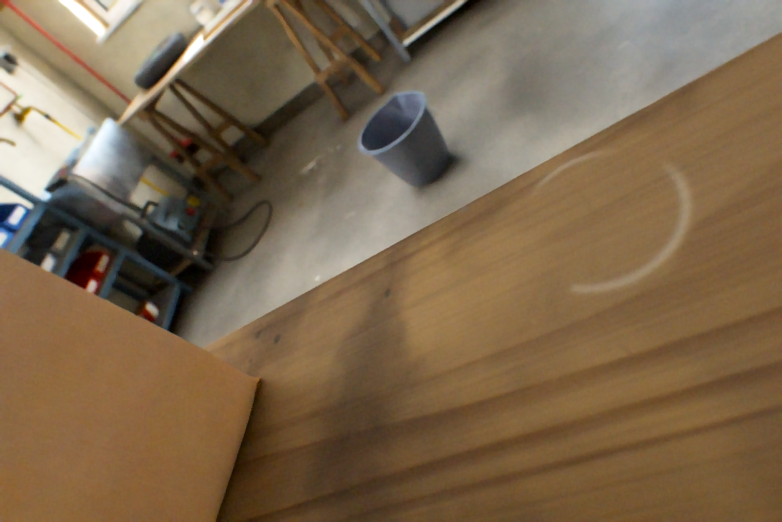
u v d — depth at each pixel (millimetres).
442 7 2471
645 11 1686
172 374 269
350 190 2247
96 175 2295
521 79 1911
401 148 1712
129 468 241
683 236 206
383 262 321
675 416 171
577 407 193
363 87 2828
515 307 238
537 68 1887
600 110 1552
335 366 293
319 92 3174
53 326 228
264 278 2278
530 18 2125
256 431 304
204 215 2874
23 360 216
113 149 2453
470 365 235
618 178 243
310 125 3003
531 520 180
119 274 2654
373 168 2231
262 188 2908
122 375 247
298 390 301
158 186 3247
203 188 3602
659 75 1481
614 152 254
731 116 224
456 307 261
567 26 1921
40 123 2714
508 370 221
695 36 1480
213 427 285
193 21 2819
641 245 215
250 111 3250
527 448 196
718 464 156
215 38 2302
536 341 220
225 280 2518
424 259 298
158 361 264
